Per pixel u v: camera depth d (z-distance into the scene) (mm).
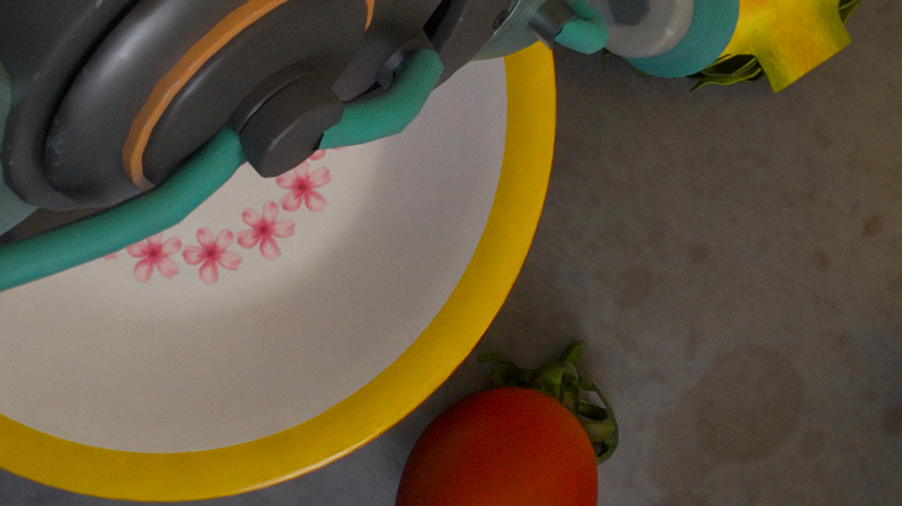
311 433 529
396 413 528
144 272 572
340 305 556
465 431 522
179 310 571
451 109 549
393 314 541
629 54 417
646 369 575
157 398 546
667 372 575
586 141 577
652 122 577
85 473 528
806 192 576
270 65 257
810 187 576
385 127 276
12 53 242
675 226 576
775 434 574
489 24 325
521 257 529
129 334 565
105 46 241
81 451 530
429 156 555
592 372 575
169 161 261
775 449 574
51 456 529
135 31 240
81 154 254
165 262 572
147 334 566
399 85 284
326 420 529
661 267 576
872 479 574
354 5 264
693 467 574
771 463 574
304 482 575
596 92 577
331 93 263
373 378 531
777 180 576
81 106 246
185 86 249
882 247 575
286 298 568
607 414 553
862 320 575
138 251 572
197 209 572
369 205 569
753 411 575
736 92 577
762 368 575
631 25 416
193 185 260
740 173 576
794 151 576
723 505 574
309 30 258
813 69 577
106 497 529
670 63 436
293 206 572
